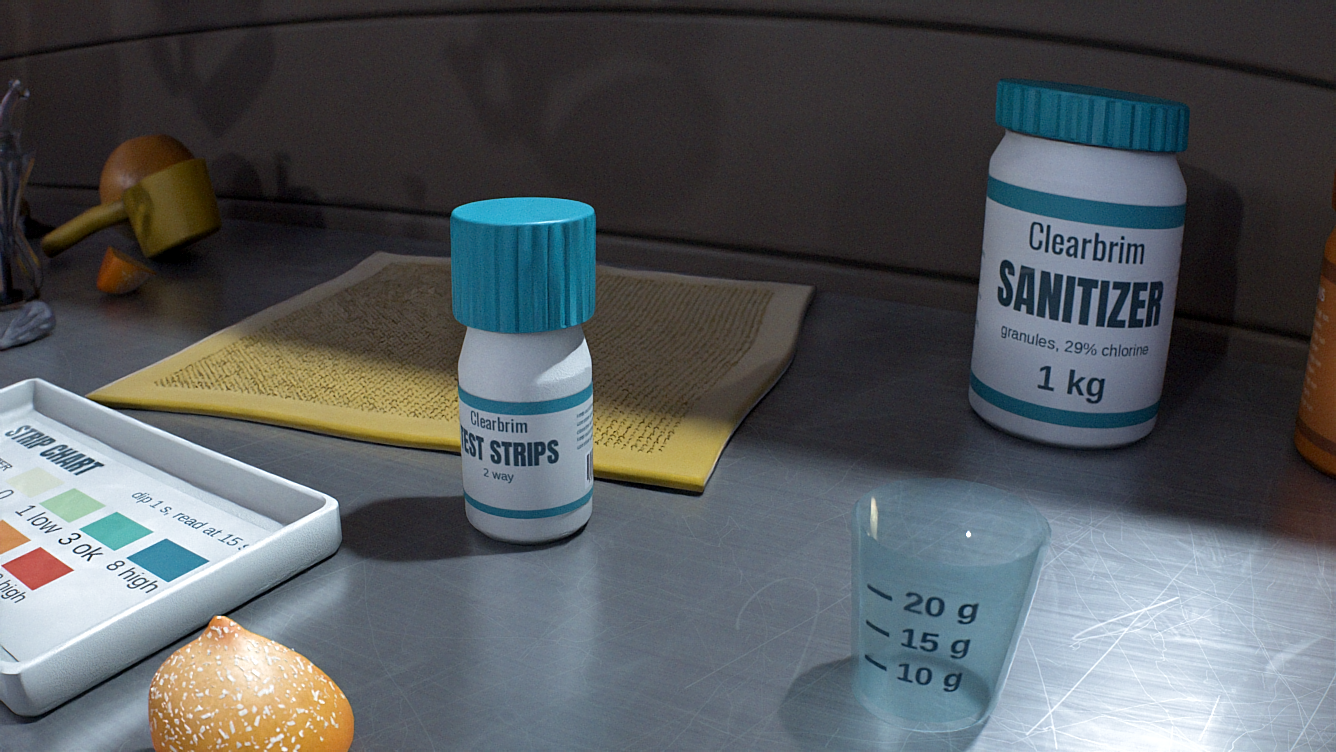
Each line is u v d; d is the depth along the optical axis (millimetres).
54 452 402
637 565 351
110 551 328
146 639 277
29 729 239
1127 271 416
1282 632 300
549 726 268
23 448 404
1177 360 572
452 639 305
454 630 309
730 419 461
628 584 339
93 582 308
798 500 399
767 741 264
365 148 818
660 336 574
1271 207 551
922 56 620
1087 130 403
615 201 738
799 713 276
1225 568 343
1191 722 261
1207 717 262
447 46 760
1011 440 457
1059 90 406
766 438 455
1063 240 419
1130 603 325
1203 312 588
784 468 426
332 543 344
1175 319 598
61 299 651
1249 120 542
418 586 332
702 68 683
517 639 307
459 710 272
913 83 628
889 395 508
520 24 729
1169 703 271
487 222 323
